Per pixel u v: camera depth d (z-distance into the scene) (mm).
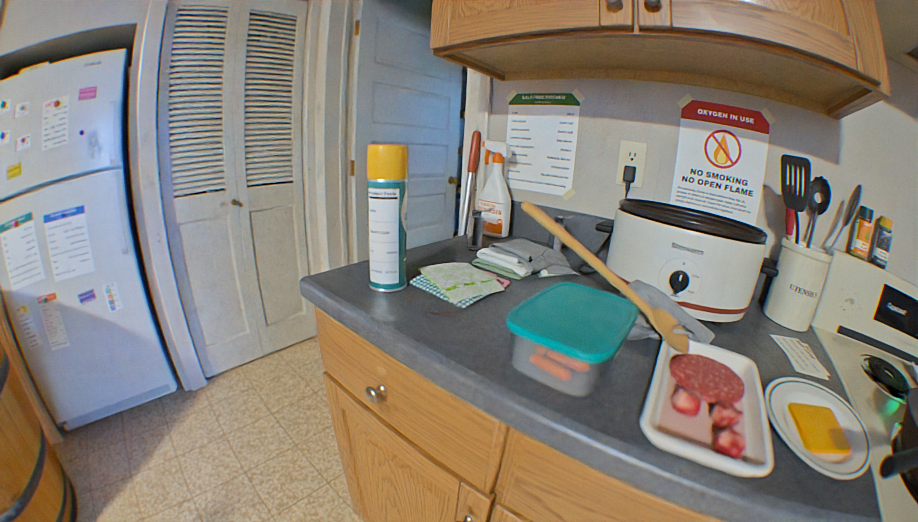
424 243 2288
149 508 701
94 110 709
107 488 670
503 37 534
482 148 960
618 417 281
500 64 780
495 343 408
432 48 631
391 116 1766
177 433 1085
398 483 566
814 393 243
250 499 903
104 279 919
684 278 439
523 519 369
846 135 339
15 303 532
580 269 700
